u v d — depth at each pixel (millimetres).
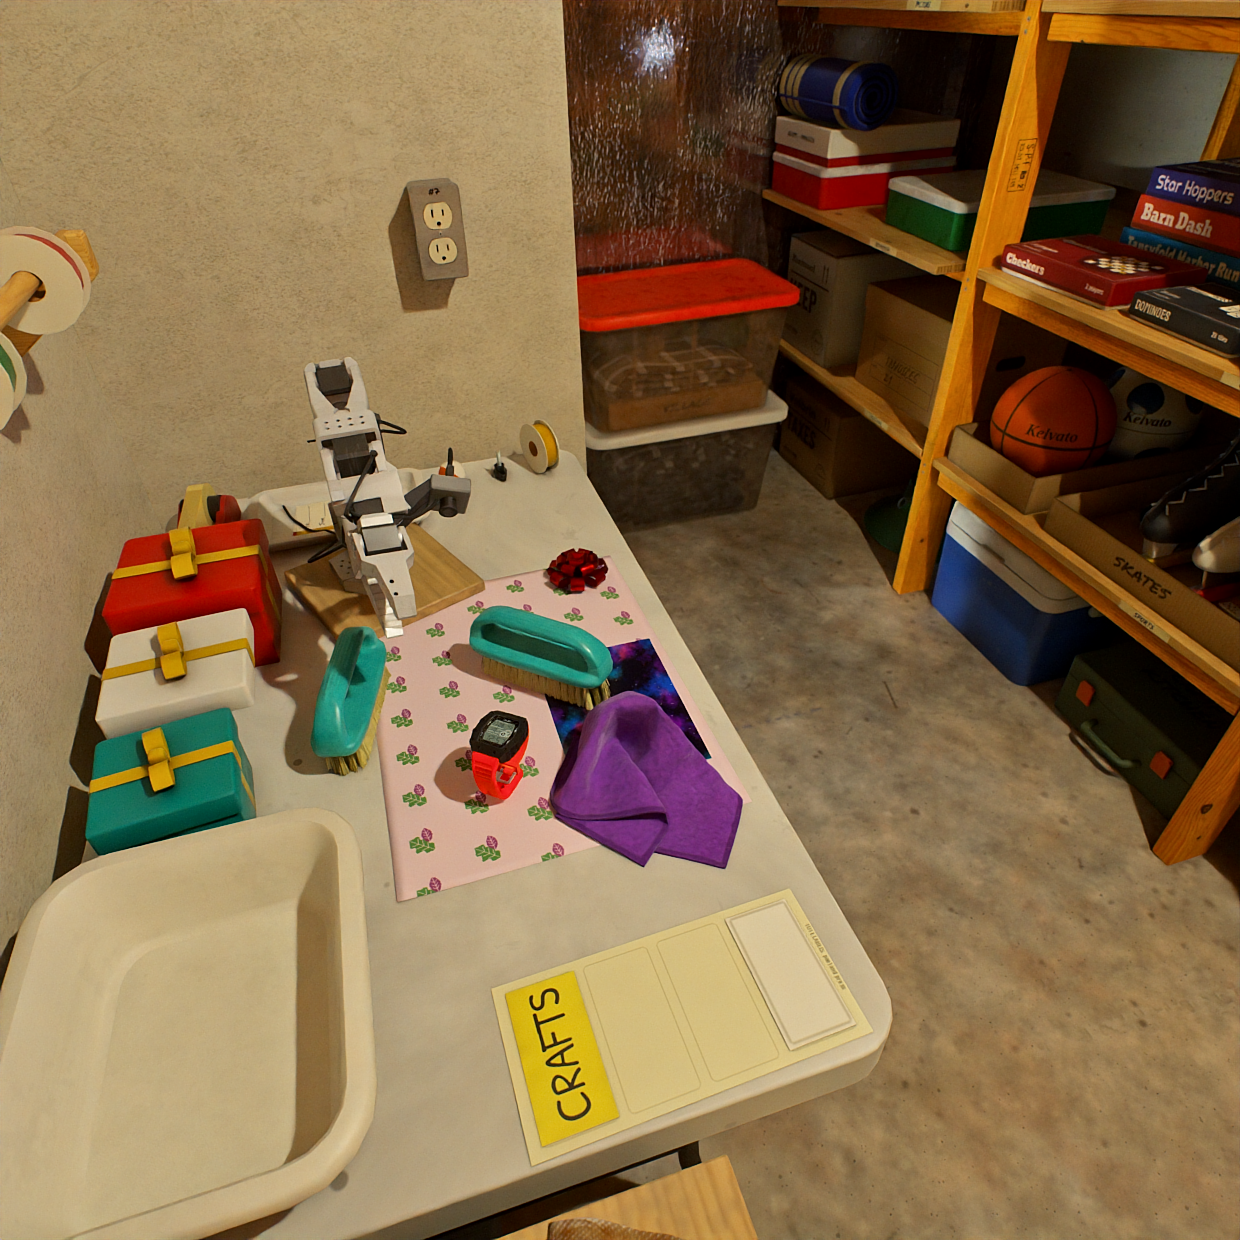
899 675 1890
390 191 982
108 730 680
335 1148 428
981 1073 1207
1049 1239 1048
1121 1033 1246
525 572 971
